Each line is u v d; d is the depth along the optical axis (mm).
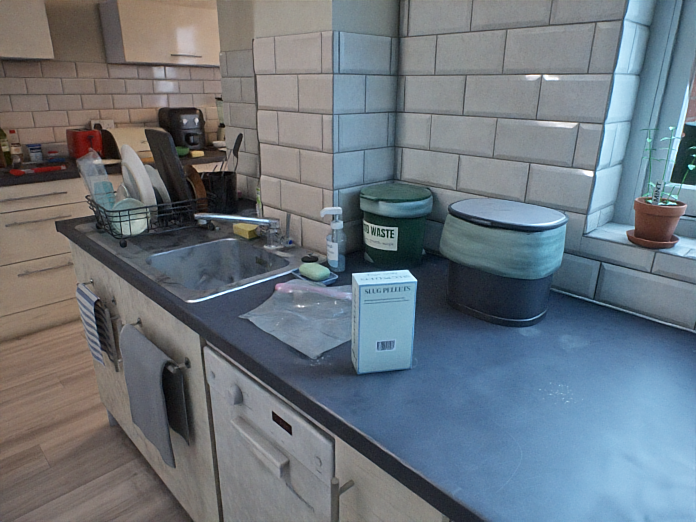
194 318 1033
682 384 814
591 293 1122
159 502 1680
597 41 992
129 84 3379
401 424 712
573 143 1074
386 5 1289
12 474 1795
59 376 2395
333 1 1166
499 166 1212
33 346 2665
